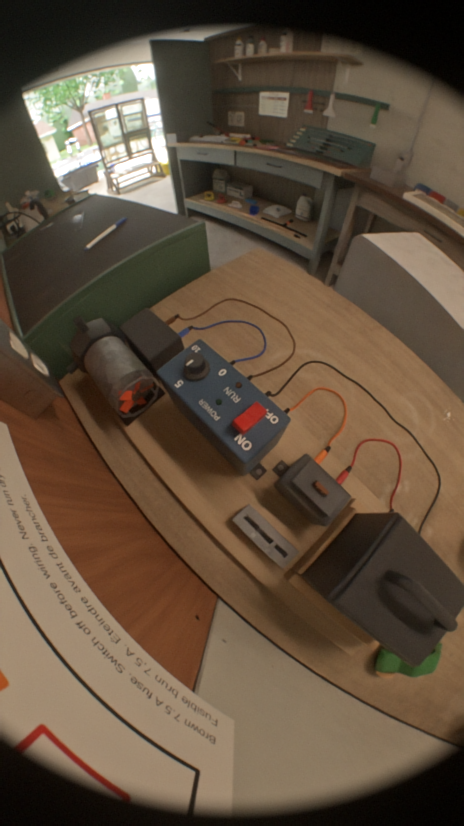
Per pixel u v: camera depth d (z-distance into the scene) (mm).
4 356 154
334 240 1582
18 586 73
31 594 77
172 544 311
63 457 240
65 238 437
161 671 99
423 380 401
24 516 116
